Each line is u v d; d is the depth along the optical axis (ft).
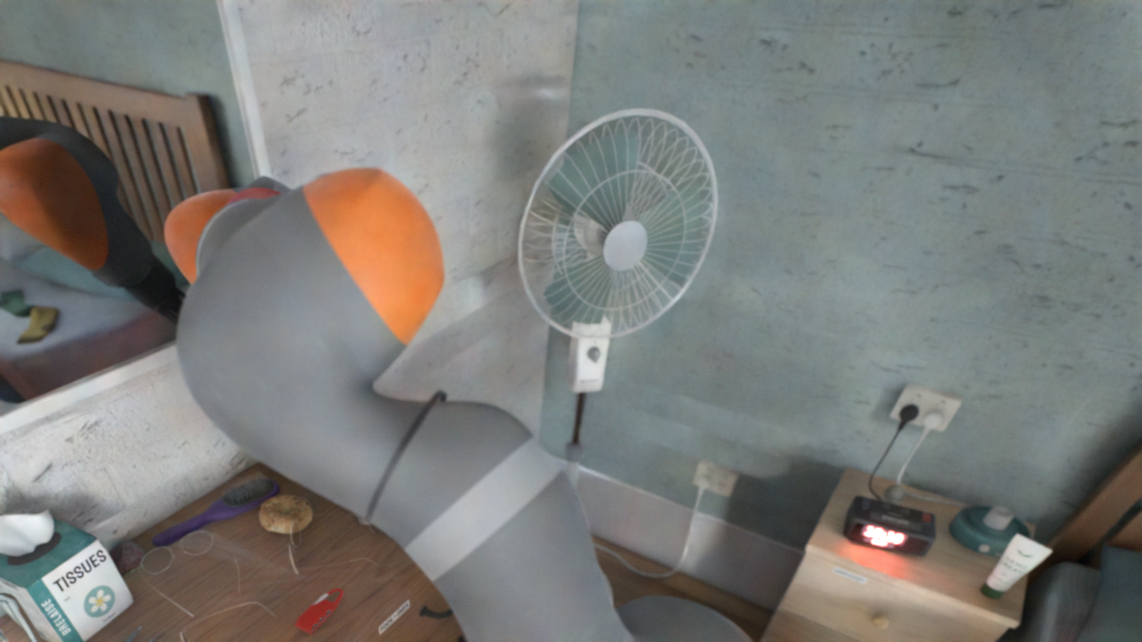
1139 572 4.157
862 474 5.421
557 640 1.460
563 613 1.465
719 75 4.494
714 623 1.665
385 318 1.486
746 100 4.488
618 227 4.033
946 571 4.599
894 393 5.016
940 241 4.347
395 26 3.531
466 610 1.587
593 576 1.521
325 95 3.351
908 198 4.315
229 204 2.014
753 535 6.443
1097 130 3.719
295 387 1.445
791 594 5.165
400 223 1.439
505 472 1.475
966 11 3.733
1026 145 3.895
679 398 6.059
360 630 3.059
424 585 3.464
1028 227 4.091
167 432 3.418
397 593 3.203
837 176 4.448
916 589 4.519
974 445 4.924
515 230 5.238
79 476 3.127
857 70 4.104
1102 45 3.543
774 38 4.233
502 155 4.712
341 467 1.491
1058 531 4.842
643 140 4.977
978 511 4.854
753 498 6.233
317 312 1.412
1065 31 3.583
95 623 2.957
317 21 3.161
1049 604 4.479
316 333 1.427
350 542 3.444
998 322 4.424
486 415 1.534
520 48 4.403
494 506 1.467
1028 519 5.018
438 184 4.295
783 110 4.409
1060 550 4.810
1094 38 3.548
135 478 3.370
